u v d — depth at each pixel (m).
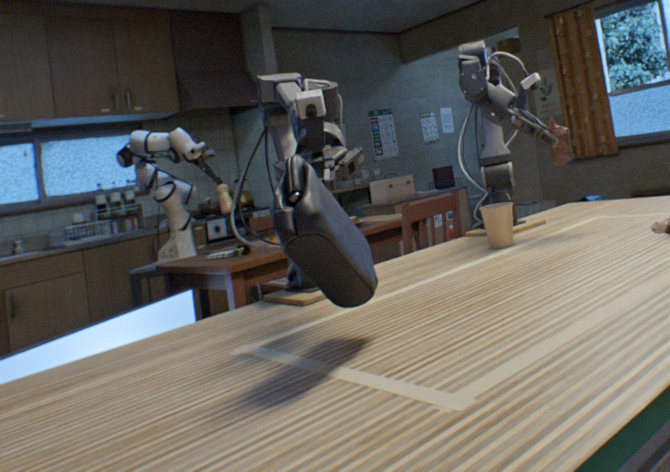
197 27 4.970
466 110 7.876
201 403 0.635
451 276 1.073
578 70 5.393
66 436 0.606
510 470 0.403
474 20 6.346
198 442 0.536
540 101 5.835
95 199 4.547
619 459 0.428
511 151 6.137
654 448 0.500
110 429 0.605
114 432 0.595
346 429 0.510
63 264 3.891
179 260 2.887
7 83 3.962
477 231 1.521
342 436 0.498
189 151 3.021
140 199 4.802
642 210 1.476
